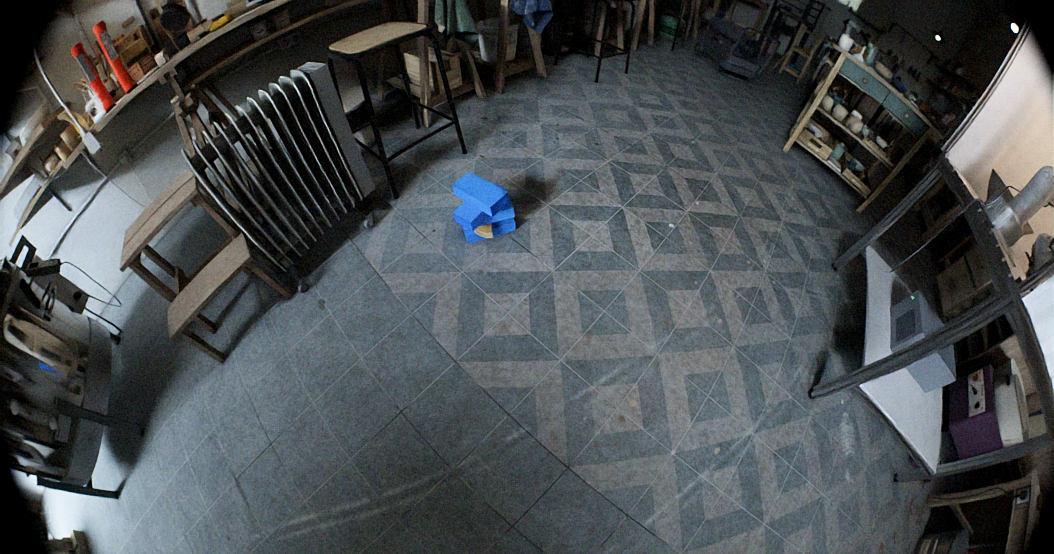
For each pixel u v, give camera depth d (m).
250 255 0.706
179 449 0.569
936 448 0.467
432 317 0.928
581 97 1.680
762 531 0.616
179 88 0.443
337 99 0.712
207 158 0.477
